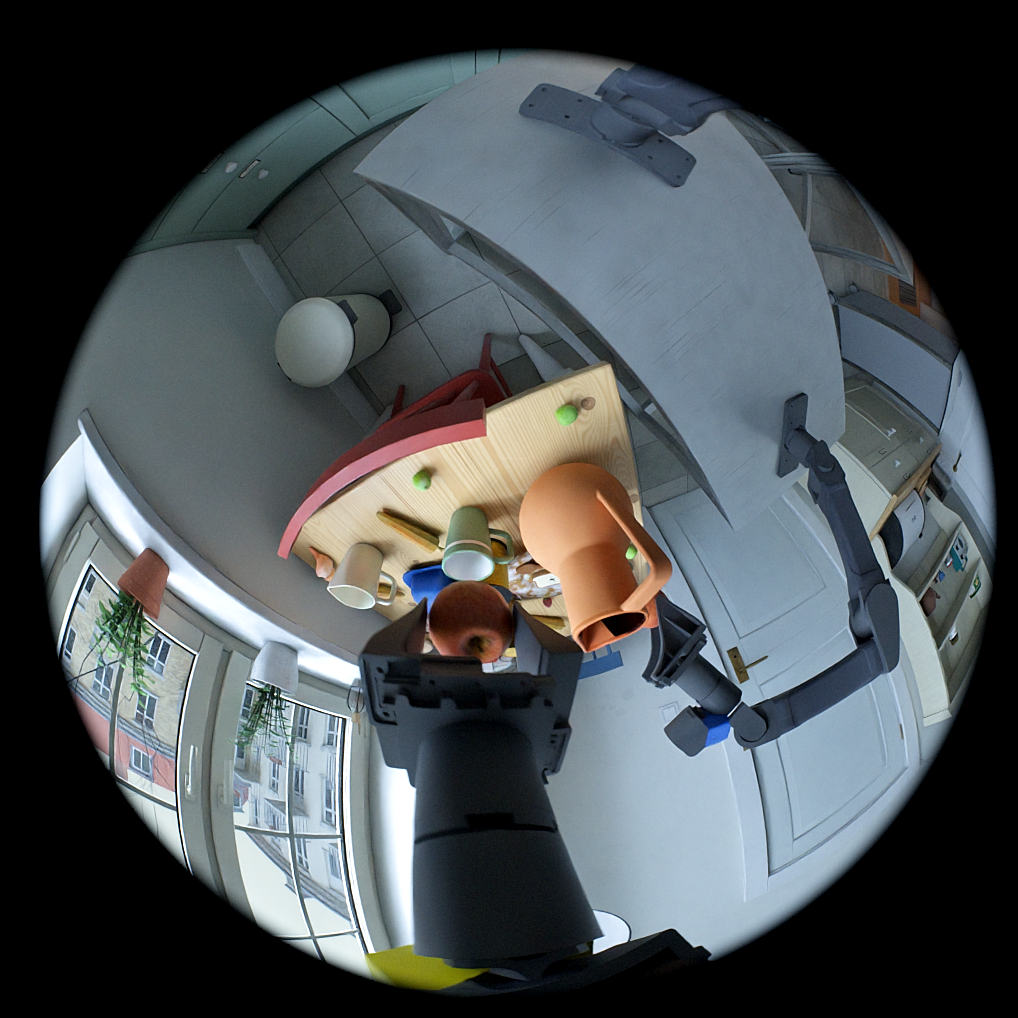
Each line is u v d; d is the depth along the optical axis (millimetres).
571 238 192
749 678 776
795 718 186
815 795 277
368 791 561
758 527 1140
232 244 249
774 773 469
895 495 410
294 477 572
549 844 51
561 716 142
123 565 172
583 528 308
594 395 336
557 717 142
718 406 344
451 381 565
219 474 359
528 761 92
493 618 181
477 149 102
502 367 948
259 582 406
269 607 394
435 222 324
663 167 101
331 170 248
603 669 947
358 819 443
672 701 881
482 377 565
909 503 395
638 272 217
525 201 158
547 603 657
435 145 89
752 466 434
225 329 345
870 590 168
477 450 380
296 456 591
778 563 983
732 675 825
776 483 473
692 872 329
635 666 1045
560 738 139
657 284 226
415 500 429
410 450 258
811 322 212
